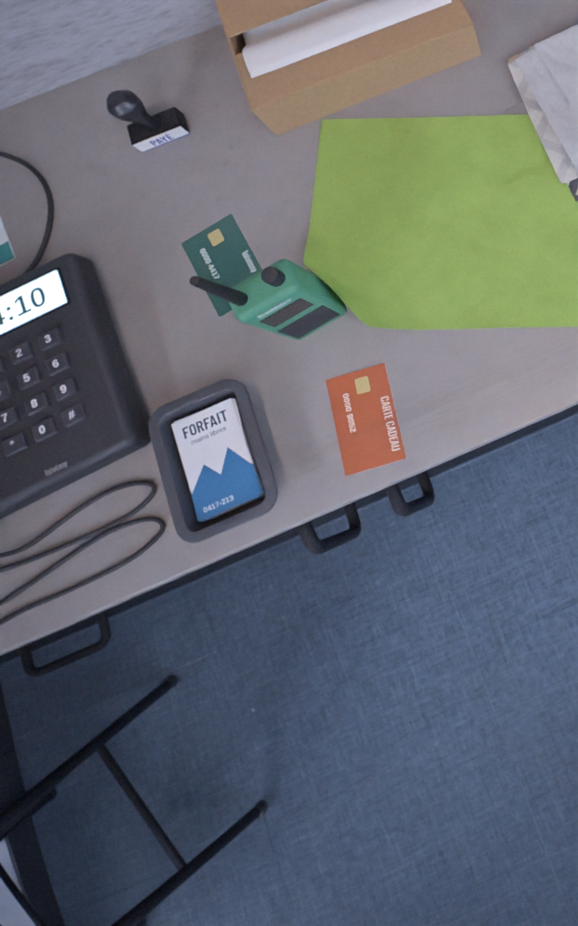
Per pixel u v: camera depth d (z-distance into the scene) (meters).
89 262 0.574
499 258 0.583
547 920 1.202
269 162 0.610
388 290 0.577
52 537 0.530
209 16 0.634
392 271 0.582
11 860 1.171
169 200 0.602
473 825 1.242
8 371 0.530
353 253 0.586
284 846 1.236
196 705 1.298
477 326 0.567
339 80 0.580
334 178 0.604
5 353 0.534
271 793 1.259
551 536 1.370
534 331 0.567
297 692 1.302
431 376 0.559
